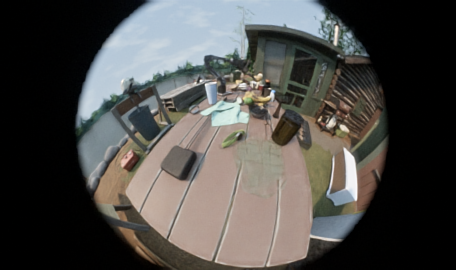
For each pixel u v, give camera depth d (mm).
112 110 331
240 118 468
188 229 100
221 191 199
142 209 92
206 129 401
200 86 2537
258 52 1390
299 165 249
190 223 115
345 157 501
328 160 874
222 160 279
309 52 897
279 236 82
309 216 99
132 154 732
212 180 223
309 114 2063
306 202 139
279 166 255
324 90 1342
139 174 181
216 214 147
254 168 256
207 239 86
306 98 1767
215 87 533
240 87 928
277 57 1349
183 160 227
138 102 737
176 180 207
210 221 129
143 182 165
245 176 237
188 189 201
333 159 809
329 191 456
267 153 300
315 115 2009
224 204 170
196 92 2446
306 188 176
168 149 296
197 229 105
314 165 874
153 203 126
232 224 127
